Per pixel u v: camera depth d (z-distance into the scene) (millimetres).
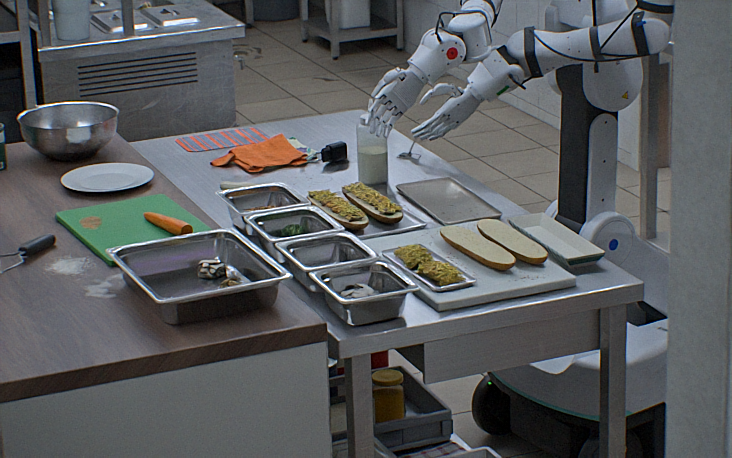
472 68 8552
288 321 3475
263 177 4444
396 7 9136
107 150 4554
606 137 4652
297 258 3821
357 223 4017
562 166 4734
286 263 3884
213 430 3439
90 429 3340
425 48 4295
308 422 3513
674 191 2271
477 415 5029
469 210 4161
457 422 5189
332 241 3848
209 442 3442
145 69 5820
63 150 4417
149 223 3988
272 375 3454
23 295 3643
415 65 4277
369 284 3684
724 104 2139
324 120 4892
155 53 5818
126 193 4230
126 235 3919
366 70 8891
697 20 2164
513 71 4449
